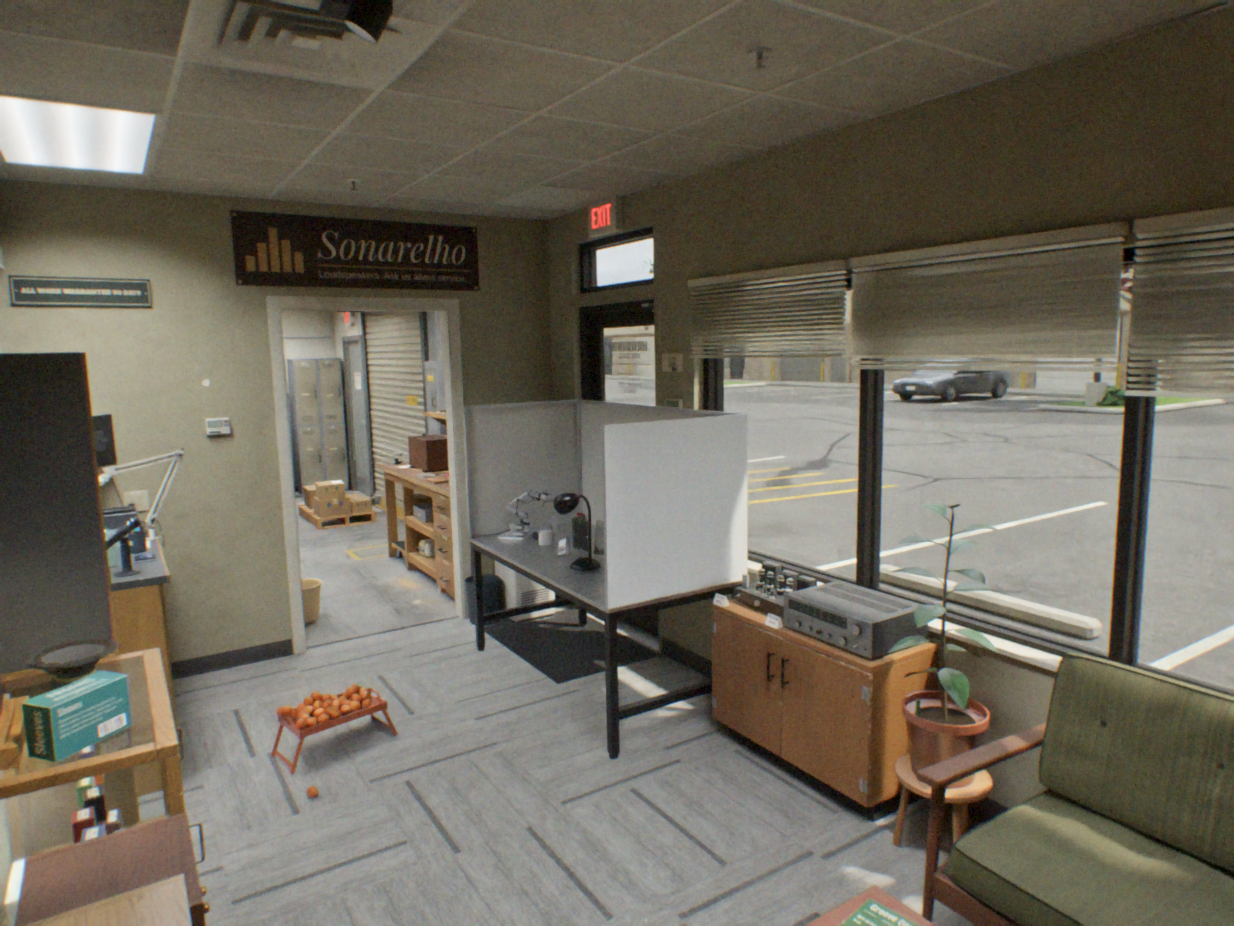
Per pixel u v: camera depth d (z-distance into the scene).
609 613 3.526
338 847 3.017
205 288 4.516
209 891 2.784
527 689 4.387
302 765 3.626
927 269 3.047
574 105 2.992
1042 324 2.704
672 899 2.694
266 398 4.747
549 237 5.604
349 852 2.985
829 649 3.128
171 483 4.524
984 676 3.041
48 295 4.124
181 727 4.024
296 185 4.301
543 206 5.085
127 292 4.308
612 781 3.437
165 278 4.407
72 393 2.351
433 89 2.779
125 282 4.298
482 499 4.921
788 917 2.598
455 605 5.867
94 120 3.032
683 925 2.572
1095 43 2.486
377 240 4.993
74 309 4.200
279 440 4.796
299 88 2.735
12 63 2.452
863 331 3.325
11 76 2.563
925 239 3.086
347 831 3.117
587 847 2.985
